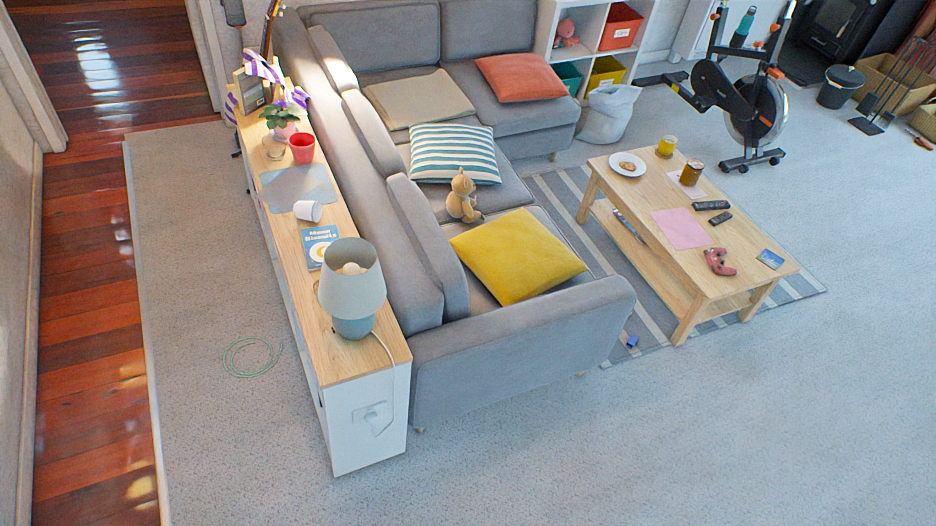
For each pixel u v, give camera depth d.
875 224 3.556
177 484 2.151
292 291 1.940
